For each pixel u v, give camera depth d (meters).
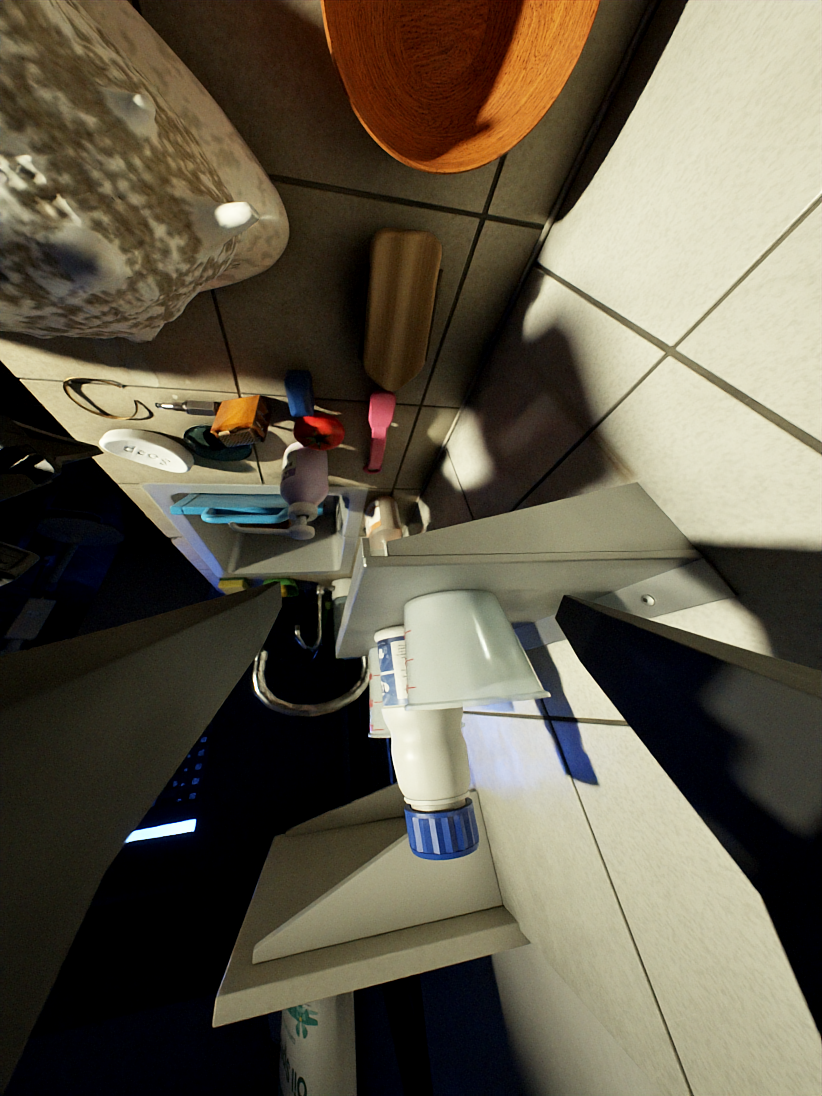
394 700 0.204
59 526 1.876
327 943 0.292
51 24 0.126
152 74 0.165
